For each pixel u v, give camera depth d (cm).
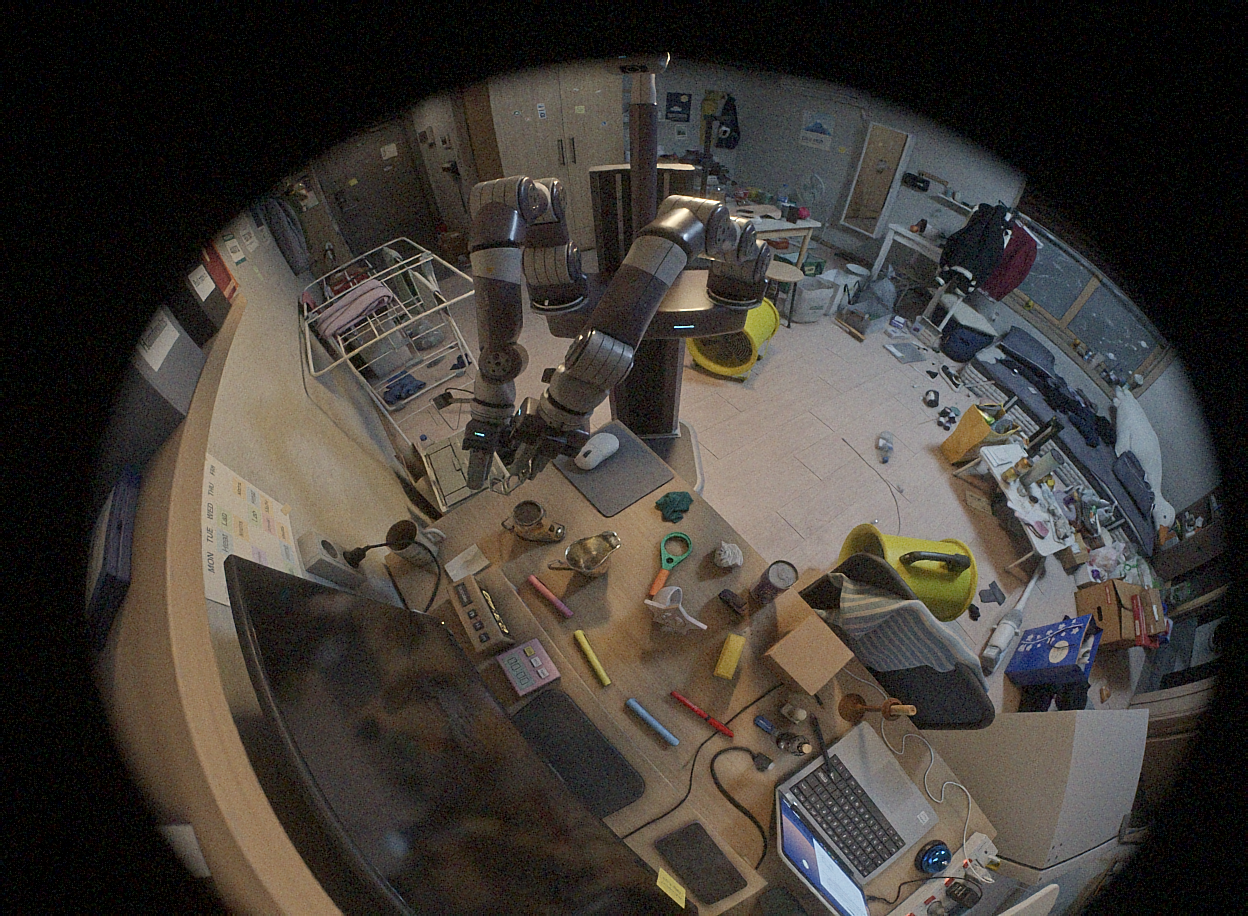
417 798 20.2
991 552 156.6
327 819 13.1
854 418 183.5
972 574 110.5
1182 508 130.6
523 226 35.7
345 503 72.8
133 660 5.2
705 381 189.8
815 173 211.1
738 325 73.4
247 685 23.0
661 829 48.5
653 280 35.1
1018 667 127.1
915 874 51.1
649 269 34.3
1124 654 134.1
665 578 72.2
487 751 33.0
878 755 59.7
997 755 69.3
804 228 160.5
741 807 58.0
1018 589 149.6
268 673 16.3
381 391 191.9
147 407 6.6
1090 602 135.5
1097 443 152.4
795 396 187.6
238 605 17.1
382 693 25.9
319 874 15.9
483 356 45.5
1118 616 114.7
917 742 61.8
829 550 155.3
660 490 80.5
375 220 212.1
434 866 16.2
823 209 244.8
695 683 66.6
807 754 61.8
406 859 15.0
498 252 35.7
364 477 97.0
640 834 48.2
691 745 62.6
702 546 76.0
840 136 153.2
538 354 198.6
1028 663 122.2
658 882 34.9
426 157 169.1
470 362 196.6
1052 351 183.0
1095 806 40.9
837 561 153.5
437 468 109.9
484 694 42.5
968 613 145.3
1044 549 128.4
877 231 221.0
